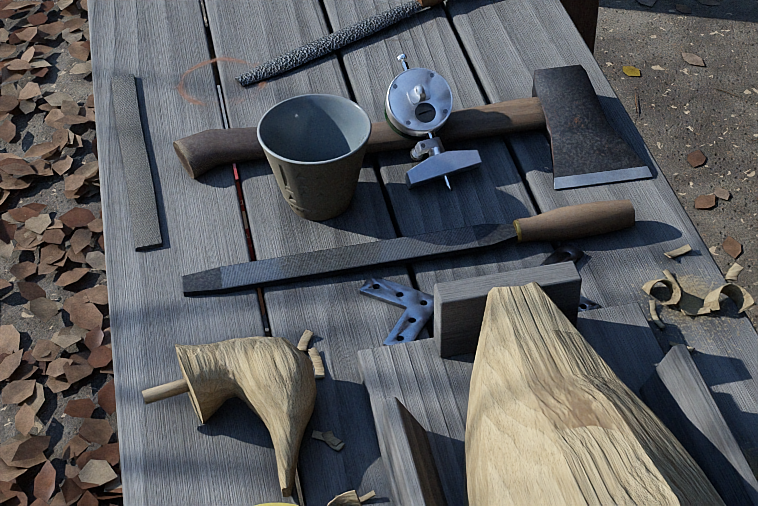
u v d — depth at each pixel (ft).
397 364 2.838
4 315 6.991
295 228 3.276
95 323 6.690
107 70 3.827
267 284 3.107
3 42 9.021
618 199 3.327
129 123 3.605
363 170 3.443
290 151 3.316
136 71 3.818
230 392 2.763
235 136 3.434
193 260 3.197
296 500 2.649
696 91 8.062
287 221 3.297
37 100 8.407
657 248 3.185
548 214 3.177
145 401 2.747
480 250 3.158
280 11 4.044
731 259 6.916
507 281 2.765
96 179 7.568
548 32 3.916
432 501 2.446
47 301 6.885
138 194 3.372
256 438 2.772
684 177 7.438
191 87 3.750
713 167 7.499
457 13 4.008
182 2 4.100
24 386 6.483
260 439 2.769
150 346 2.982
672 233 3.225
